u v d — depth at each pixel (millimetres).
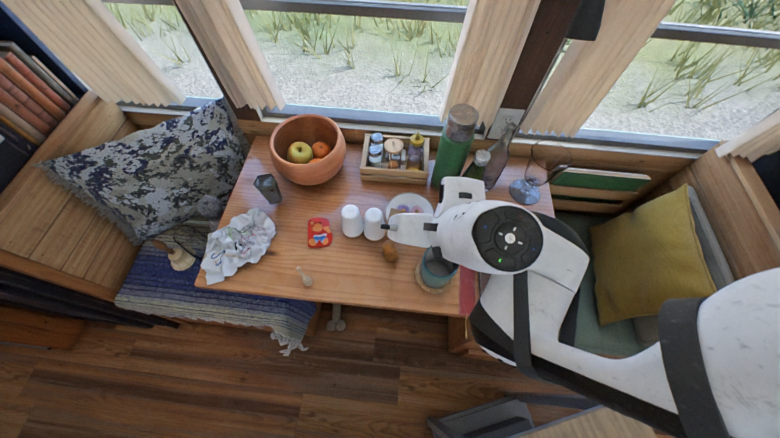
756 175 770
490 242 311
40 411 1246
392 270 791
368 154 940
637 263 886
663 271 807
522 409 1142
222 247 793
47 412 1245
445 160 786
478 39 647
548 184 928
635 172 980
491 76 705
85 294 964
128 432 1217
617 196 996
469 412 1150
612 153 927
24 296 827
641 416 220
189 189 998
